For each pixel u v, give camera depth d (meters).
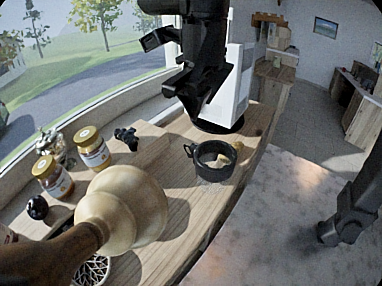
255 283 0.189
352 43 1.894
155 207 0.121
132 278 0.230
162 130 0.459
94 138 0.304
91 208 0.077
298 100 2.488
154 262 0.258
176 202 0.363
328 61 2.604
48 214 0.251
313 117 2.051
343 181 0.312
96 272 0.206
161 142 0.452
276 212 0.286
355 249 0.174
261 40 1.191
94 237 0.056
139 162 0.405
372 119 1.172
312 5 2.013
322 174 0.341
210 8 0.123
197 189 0.388
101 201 0.081
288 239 0.238
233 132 0.549
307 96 2.664
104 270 0.235
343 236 0.152
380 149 0.099
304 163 0.377
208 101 0.280
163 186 0.398
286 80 1.141
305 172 0.354
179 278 0.709
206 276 0.209
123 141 0.406
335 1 1.556
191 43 0.160
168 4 0.134
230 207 1.044
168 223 0.324
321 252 0.200
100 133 0.546
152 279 0.232
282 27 1.414
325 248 0.203
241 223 0.278
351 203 0.142
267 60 1.742
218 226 0.947
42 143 0.305
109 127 0.572
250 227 0.270
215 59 0.174
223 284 0.196
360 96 1.253
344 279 0.139
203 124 0.575
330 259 0.183
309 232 0.238
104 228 0.069
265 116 0.628
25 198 0.319
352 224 0.135
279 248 0.229
